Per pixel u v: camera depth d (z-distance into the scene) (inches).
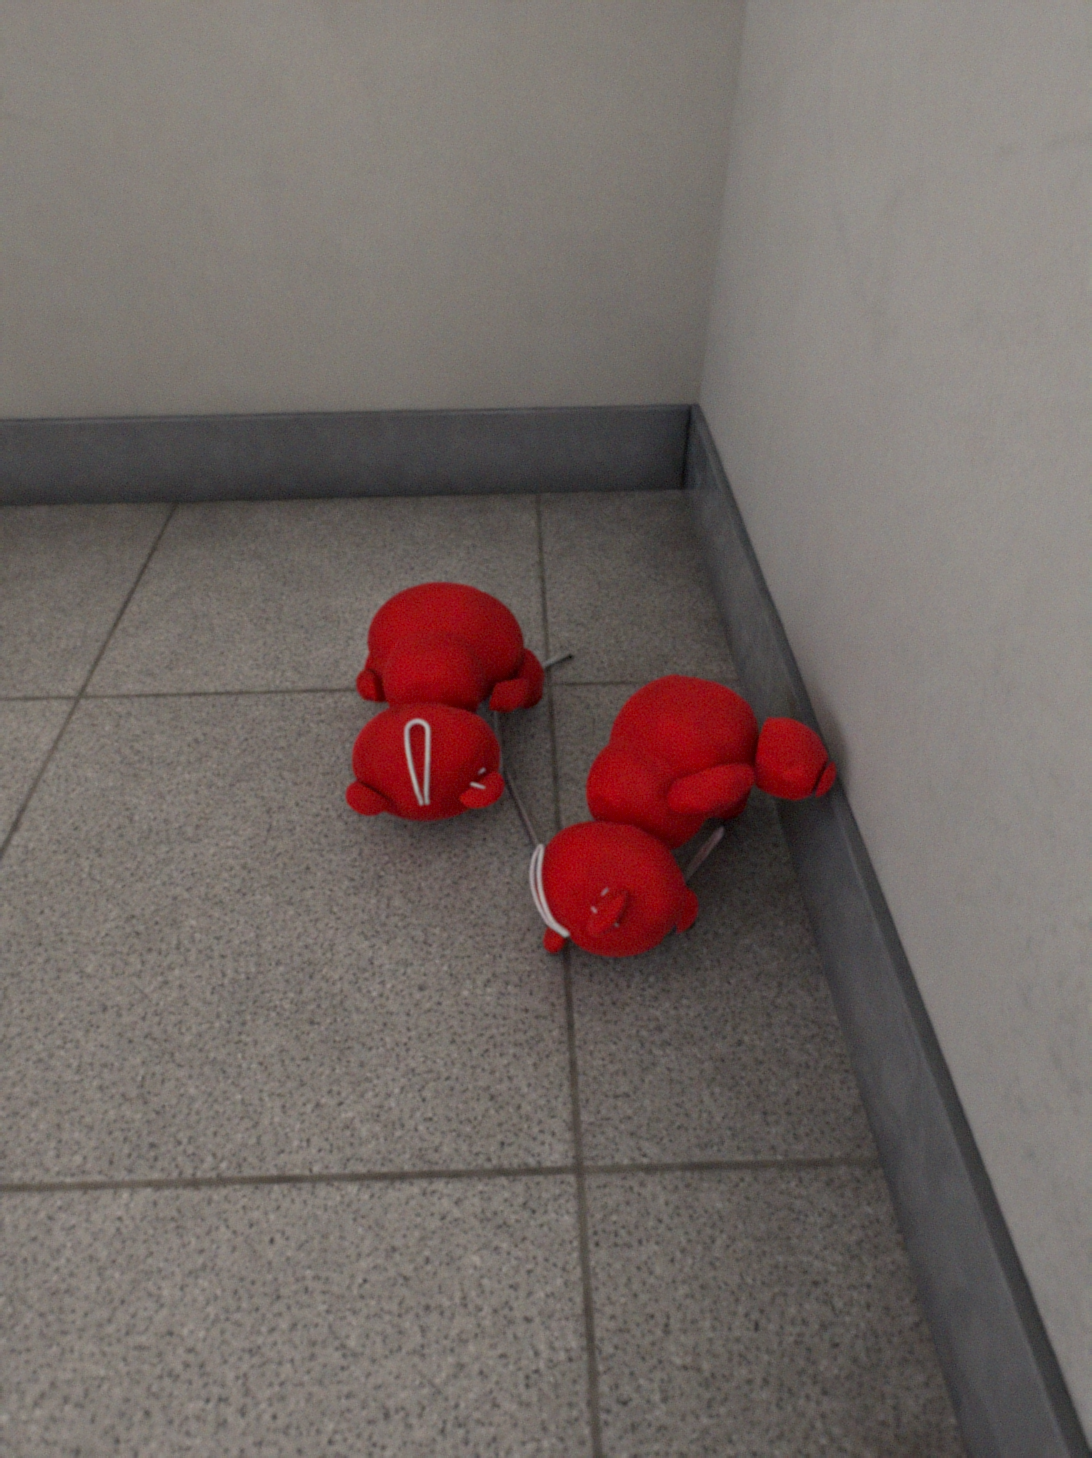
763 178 22.89
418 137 25.83
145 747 23.90
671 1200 15.66
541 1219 15.47
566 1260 15.01
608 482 33.01
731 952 19.21
